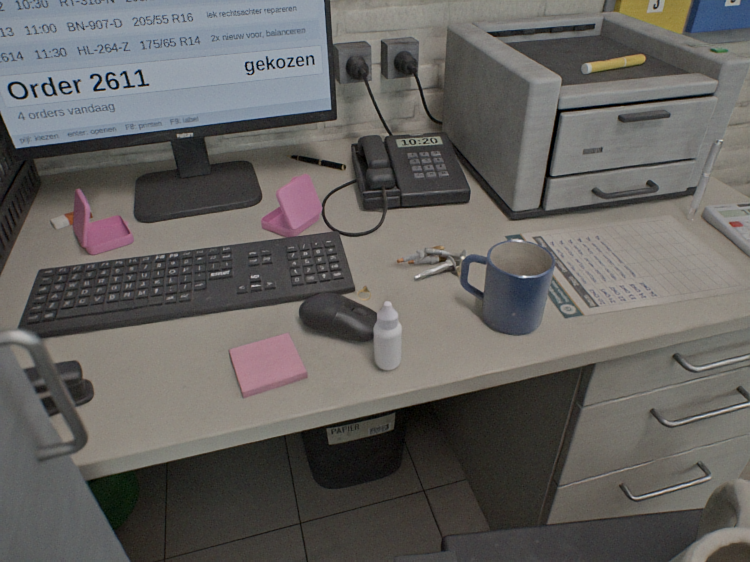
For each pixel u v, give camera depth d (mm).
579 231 906
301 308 715
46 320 724
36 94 857
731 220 895
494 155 955
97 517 504
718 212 914
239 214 970
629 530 726
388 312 620
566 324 726
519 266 733
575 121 833
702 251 855
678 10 1258
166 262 819
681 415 894
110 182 1076
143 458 586
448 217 951
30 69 836
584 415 816
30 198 999
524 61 863
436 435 1495
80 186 1064
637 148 889
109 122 911
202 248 845
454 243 885
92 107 891
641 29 1021
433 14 1151
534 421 957
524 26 1082
